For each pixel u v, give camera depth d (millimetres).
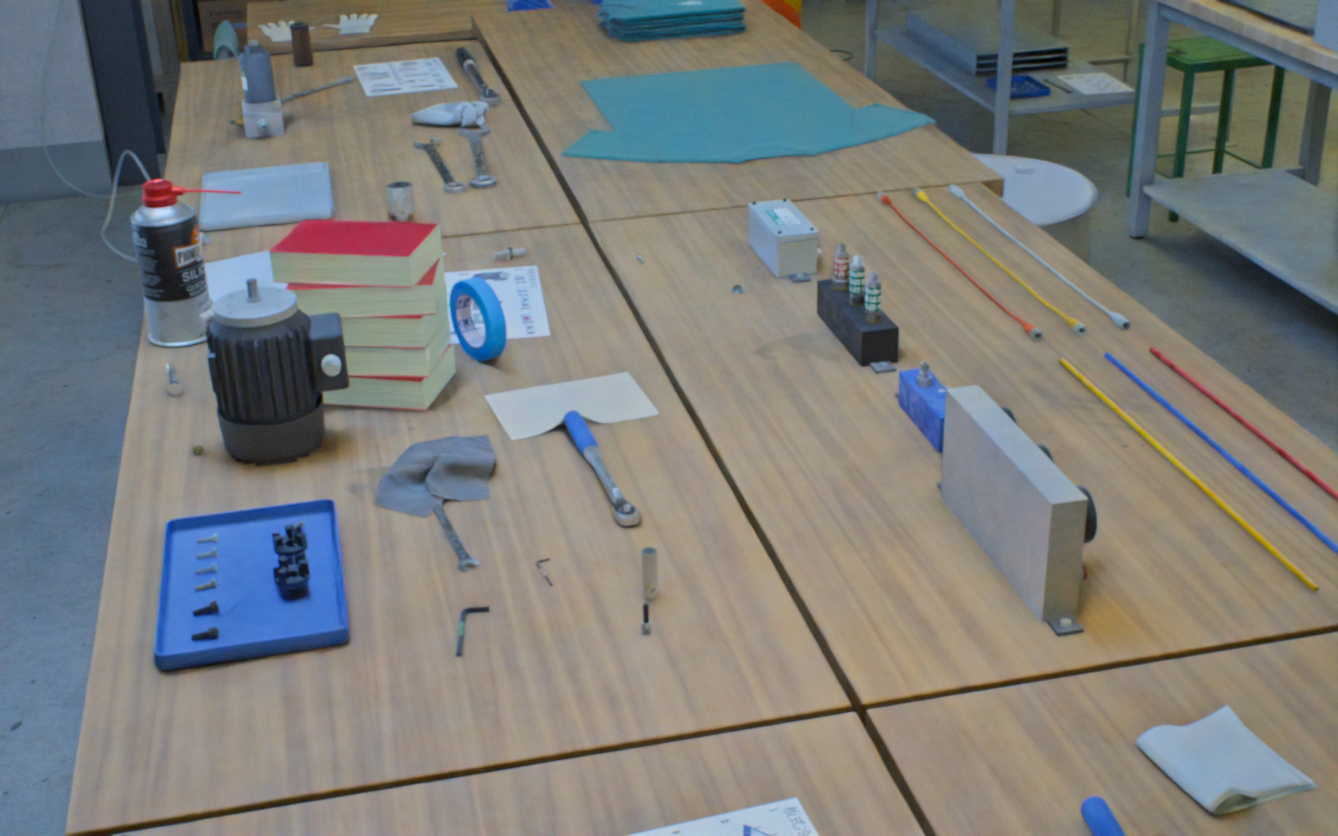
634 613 1794
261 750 1595
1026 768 1535
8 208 5853
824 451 2124
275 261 2215
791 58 3988
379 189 3164
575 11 4536
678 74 3863
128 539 1973
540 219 2977
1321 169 5799
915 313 2529
